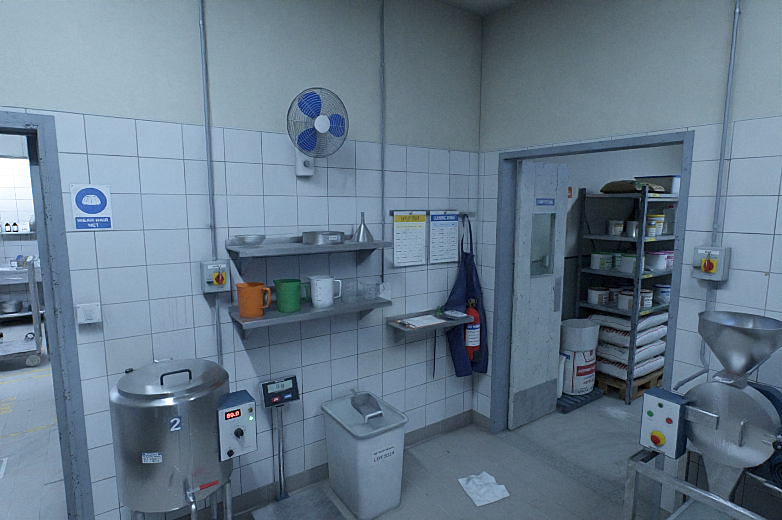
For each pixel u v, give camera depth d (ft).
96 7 6.462
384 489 8.536
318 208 8.859
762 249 6.729
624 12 8.110
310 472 9.444
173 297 7.498
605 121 8.555
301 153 8.351
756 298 6.837
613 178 15.098
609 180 14.967
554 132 9.474
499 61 10.522
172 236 7.379
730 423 5.902
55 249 6.485
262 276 8.350
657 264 14.045
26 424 12.046
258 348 8.464
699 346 7.529
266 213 8.258
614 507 8.835
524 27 9.881
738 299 7.026
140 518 6.011
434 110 10.292
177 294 7.525
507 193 10.854
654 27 7.720
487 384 11.658
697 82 7.259
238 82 7.718
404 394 10.731
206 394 6.176
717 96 7.051
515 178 10.962
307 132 7.790
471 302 11.181
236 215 7.945
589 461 10.411
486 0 9.939
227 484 6.665
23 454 10.613
